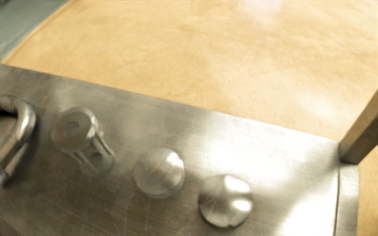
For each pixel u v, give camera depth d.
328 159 0.367
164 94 0.835
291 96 0.796
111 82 0.893
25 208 0.340
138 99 0.475
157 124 0.433
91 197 0.353
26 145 0.420
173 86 0.856
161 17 1.175
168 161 0.357
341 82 0.827
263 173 0.363
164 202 0.344
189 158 0.387
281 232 0.305
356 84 0.817
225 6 1.212
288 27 1.065
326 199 0.327
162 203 0.343
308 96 0.792
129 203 0.345
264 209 0.328
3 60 1.102
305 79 0.843
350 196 0.324
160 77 0.890
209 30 1.069
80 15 1.291
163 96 0.829
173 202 0.344
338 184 0.341
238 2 1.238
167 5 1.257
